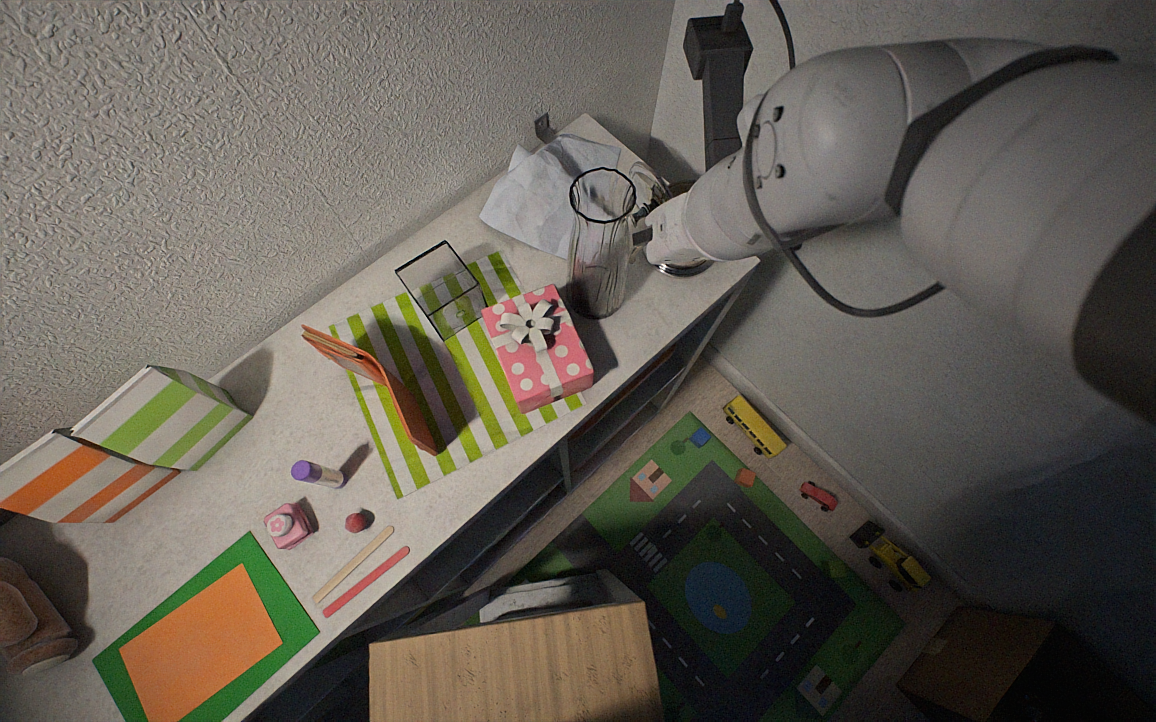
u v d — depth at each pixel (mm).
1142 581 800
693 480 1338
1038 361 689
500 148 722
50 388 514
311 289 666
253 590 551
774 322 1098
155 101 400
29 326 457
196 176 462
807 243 871
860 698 1178
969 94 165
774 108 204
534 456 600
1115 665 983
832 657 1202
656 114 948
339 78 488
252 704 518
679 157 978
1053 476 797
